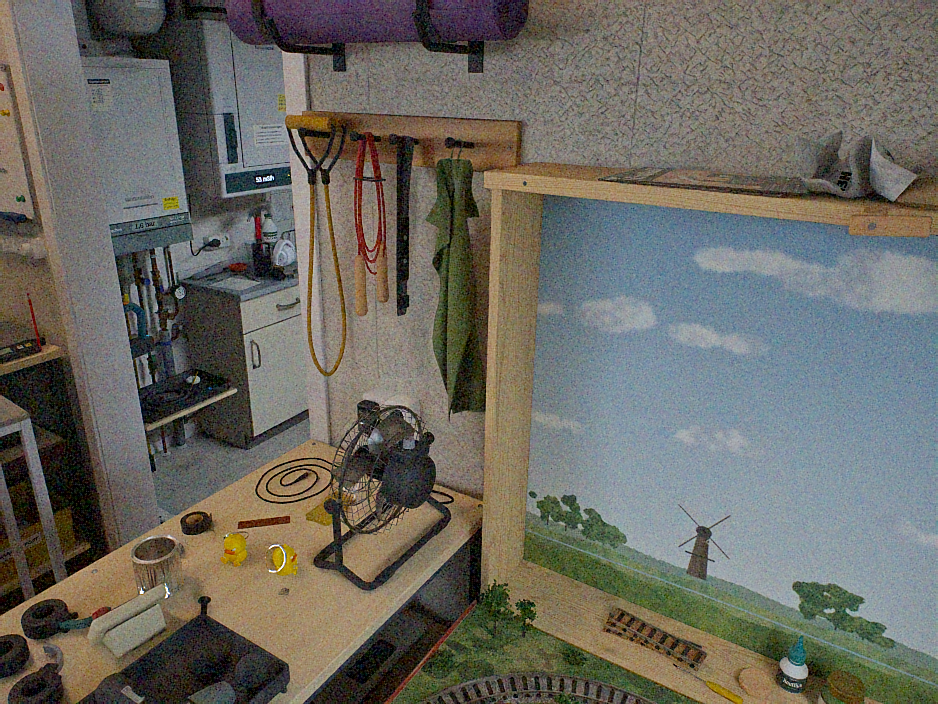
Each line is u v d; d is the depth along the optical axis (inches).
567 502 52.90
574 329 48.10
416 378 57.69
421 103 49.48
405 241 50.73
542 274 48.15
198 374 130.42
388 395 58.90
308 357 63.43
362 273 53.78
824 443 41.35
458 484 58.74
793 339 40.52
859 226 28.93
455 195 46.45
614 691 44.54
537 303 49.29
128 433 94.35
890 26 33.91
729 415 43.97
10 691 37.10
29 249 82.94
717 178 36.83
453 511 55.24
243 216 138.62
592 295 46.59
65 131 79.30
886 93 34.79
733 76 38.25
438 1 40.36
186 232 115.79
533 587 53.92
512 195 42.65
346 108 53.19
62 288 83.61
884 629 42.76
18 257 88.15
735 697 43.91
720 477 45.57
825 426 41.02
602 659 47.26
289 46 47.50
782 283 39.92
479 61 45.90
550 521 54.34
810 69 36.22
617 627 49.32
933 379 37.28
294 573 47.57
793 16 35.92
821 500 42.46
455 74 47.35
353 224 56.33
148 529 100.41
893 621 42.32
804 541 43.81
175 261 127.37
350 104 52.87
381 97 51.16
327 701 54.40
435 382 56.69
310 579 47.44
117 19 101.05
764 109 37.92
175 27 108.77
